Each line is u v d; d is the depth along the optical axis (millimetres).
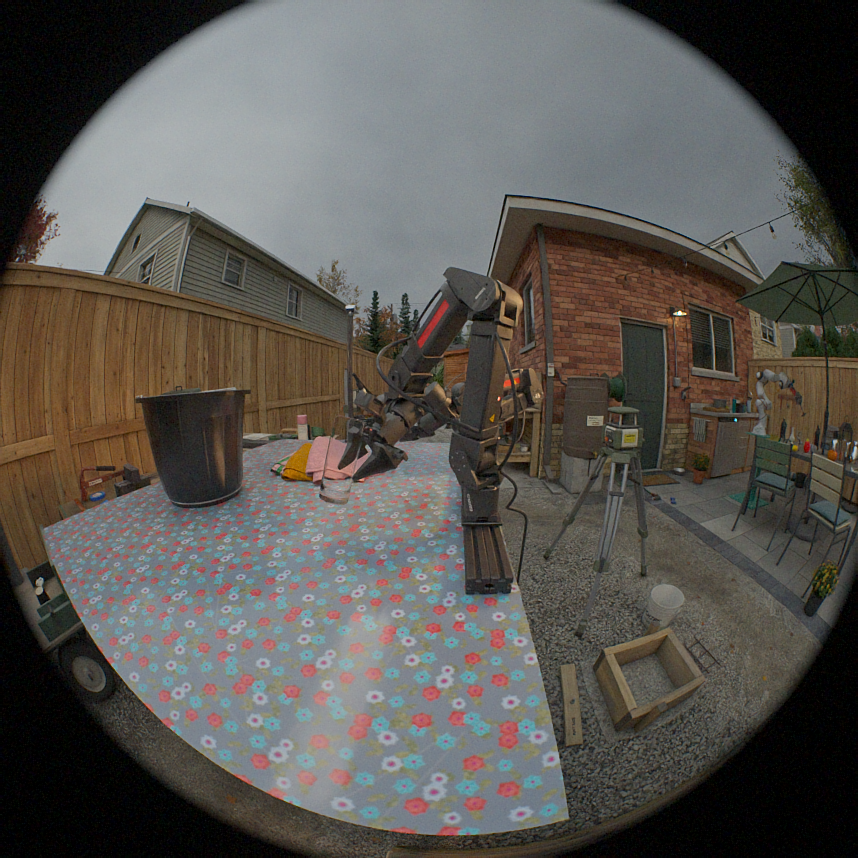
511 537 1980
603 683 595
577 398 2657
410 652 217
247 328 2567
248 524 452
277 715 113
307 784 51
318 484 708
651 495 2384
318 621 248
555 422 3196
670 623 786
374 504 601
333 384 4958
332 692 155
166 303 1419
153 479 1153
